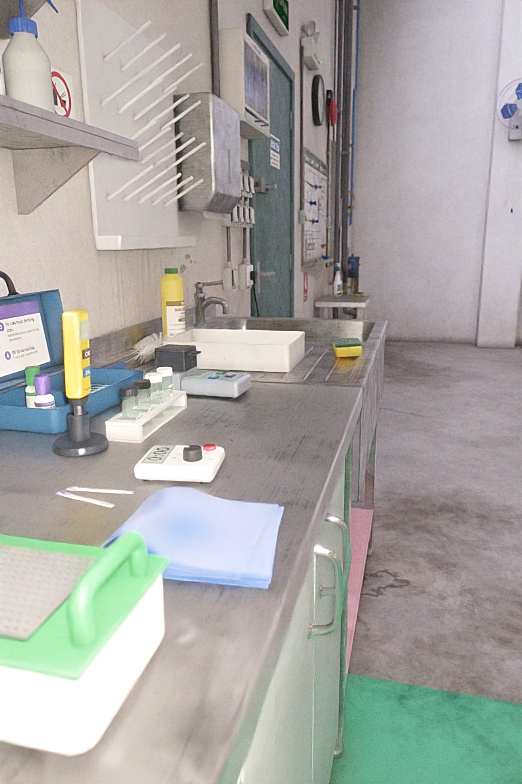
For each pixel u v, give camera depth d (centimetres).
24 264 114.5
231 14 226.8
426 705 152.1
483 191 633.2
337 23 491.7
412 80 625.5
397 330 692.5
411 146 641.1
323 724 103.4
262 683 39.8
